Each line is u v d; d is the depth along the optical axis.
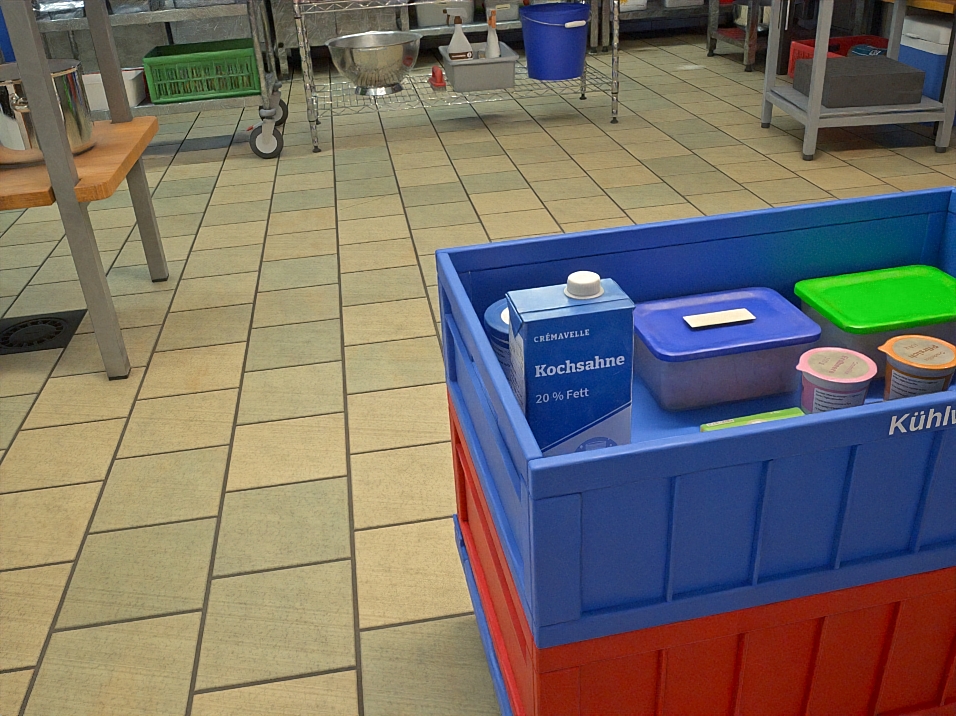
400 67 3.277
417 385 1.682
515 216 2.503
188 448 1.531
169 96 3.118
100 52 1.952
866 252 0.985
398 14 5.117
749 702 0.712
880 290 0.945
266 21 3.495
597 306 0.670
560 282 0.928
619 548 0.604
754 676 0.698
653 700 0.687
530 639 0.641
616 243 0.919
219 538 1.306
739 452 0.574
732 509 0.608
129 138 1.876
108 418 1.638
